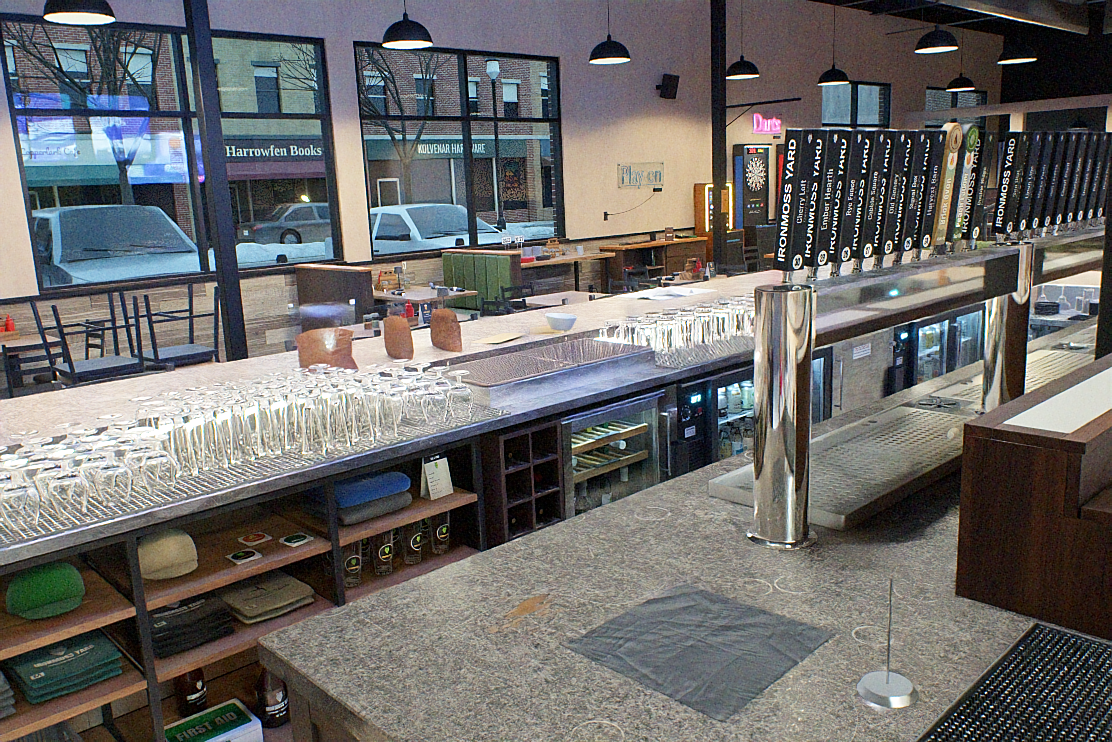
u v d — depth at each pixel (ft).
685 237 40.489
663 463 12.604
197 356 18.413
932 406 8.652
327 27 28.634
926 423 8.093
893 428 7.985
